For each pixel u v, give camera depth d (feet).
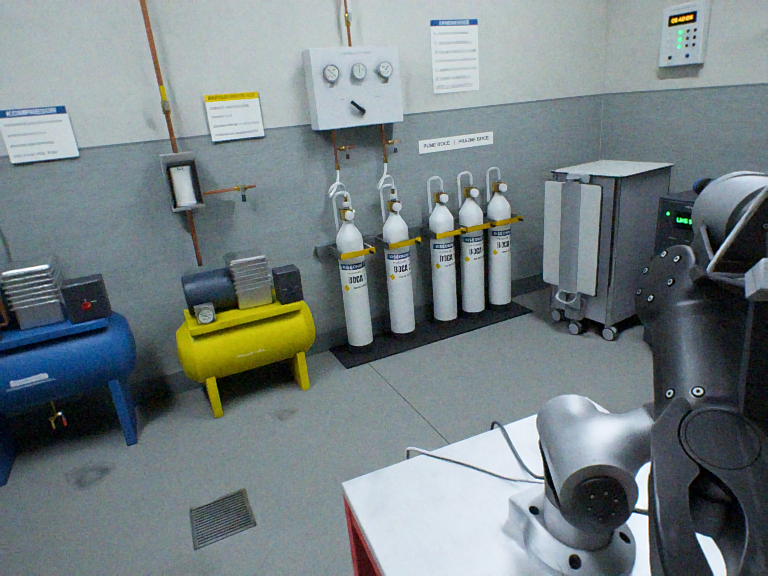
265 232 8.398
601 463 1.371
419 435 6.879
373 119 8.302
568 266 8.764
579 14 9.943
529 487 1.916
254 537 5.470
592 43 10.270
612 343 8.826
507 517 1.790
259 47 7.603
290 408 7.770
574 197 8.308
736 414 0.993
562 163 10.776
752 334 0.916
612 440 1.456
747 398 0.987
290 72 7.891
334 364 8.971
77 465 6.901
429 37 8.726
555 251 8.994
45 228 7.039
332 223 8.871
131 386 8.106
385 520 1.825
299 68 7.934
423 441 6.752
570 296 9.152
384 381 8.282
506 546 1.677
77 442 7.407
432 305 10.268
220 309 7.756
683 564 0.868
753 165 8.430
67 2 6.483
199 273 7.499
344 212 8.384
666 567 0.877
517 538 1.703
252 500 5.995
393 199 8.765
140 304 7.851
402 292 9.181
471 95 9.386
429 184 9.227
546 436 1.597
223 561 5.210
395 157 9.054
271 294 7.771
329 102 7.914
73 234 7.205
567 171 8.796
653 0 9.331
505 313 10.299
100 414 8.014
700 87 8.919
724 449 0.956
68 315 6.838
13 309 6.324
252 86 7.707
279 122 8.022
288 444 6.939
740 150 8.559
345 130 8.522
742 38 8.162
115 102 6.999
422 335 9.673
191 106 7.420
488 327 9.846
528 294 11.246
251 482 6.288
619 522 1.394
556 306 9.737
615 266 8.437
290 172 8.310
